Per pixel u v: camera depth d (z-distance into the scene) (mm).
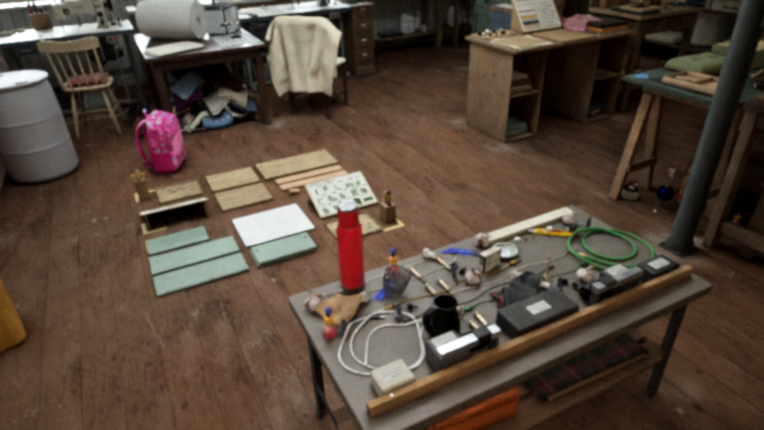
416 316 1668
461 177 3789
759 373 2150
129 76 6065
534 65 4217
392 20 7252
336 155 4196
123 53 5416
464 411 1628
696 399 2047
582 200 3445
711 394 2066
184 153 4157
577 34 4240
